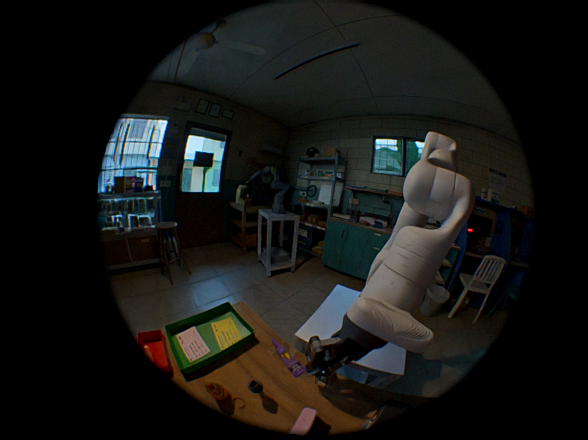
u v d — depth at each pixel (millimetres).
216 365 114
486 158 909
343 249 1779
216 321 223
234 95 1500
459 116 975
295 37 575
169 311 548
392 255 137
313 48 735
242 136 2093
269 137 2597
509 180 648
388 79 1002
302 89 1514
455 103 807
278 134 2766
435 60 413
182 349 102
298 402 86
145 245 781
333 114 2185
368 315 85
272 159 2827
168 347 82
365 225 1655
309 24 411
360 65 904
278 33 499
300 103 1908
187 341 128
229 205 2184
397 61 674
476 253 862
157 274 826
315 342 119
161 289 693
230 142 1940
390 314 84
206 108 1338
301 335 367
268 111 2176
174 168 1259
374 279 141
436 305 866
